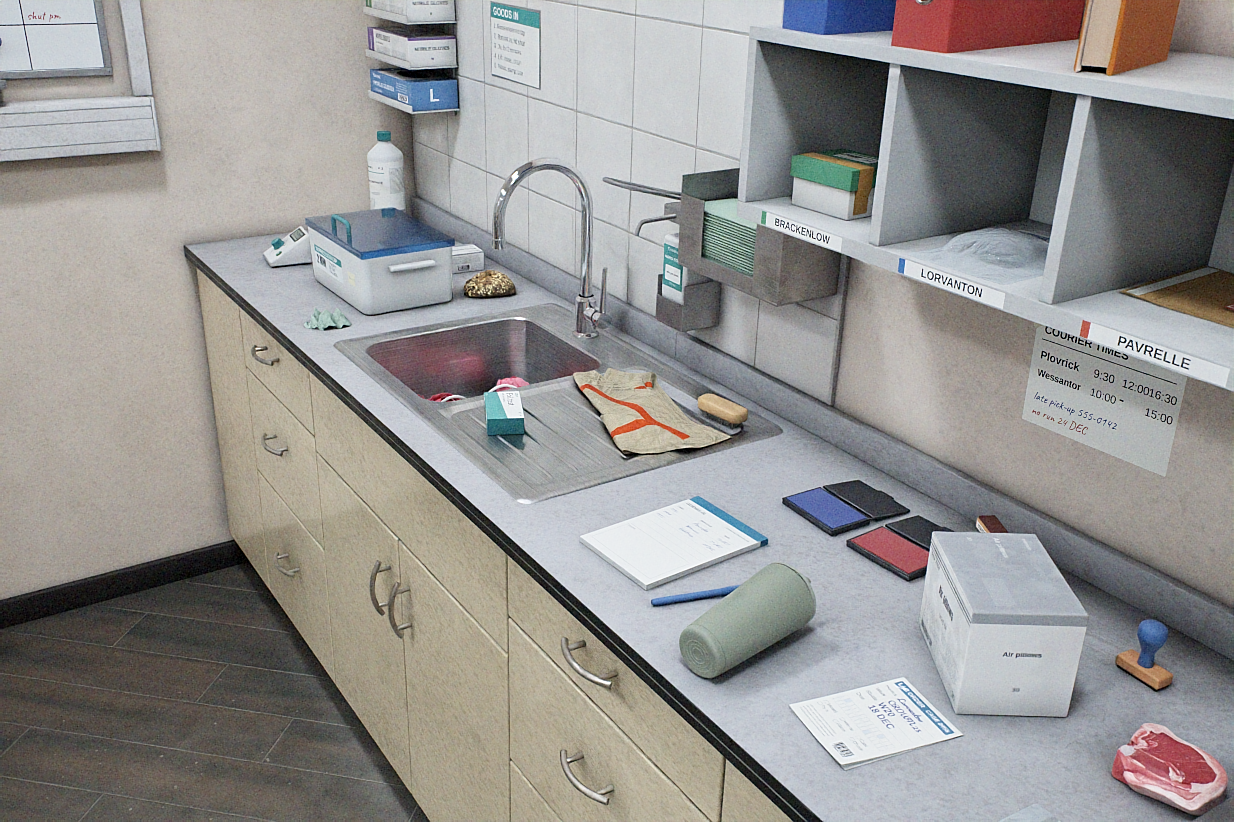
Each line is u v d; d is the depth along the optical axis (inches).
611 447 73.50
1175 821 44.86
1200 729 49.85
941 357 66.40
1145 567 57.56
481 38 103.52
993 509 64.42
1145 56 46.08
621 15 85.13
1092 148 44.59
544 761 66.88
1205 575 55.56
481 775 75.85
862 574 60.33
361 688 94.82
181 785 95.59
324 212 118.19
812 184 59.40
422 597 78.42
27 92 100.26
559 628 61.68
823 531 64.30
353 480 85.68
